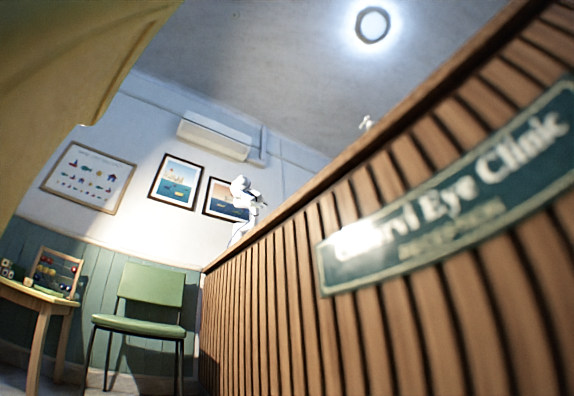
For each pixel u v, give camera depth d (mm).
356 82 2456
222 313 908
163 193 1575
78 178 1152
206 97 2510
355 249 407
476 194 236
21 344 424
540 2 142
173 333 701
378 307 321
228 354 731
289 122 2953
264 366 508
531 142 174
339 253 440
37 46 98
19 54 81
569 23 102
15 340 409
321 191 599
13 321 455
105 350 746
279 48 2088
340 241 450
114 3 183
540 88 170
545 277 125
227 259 1103
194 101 2432
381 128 427
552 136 146
